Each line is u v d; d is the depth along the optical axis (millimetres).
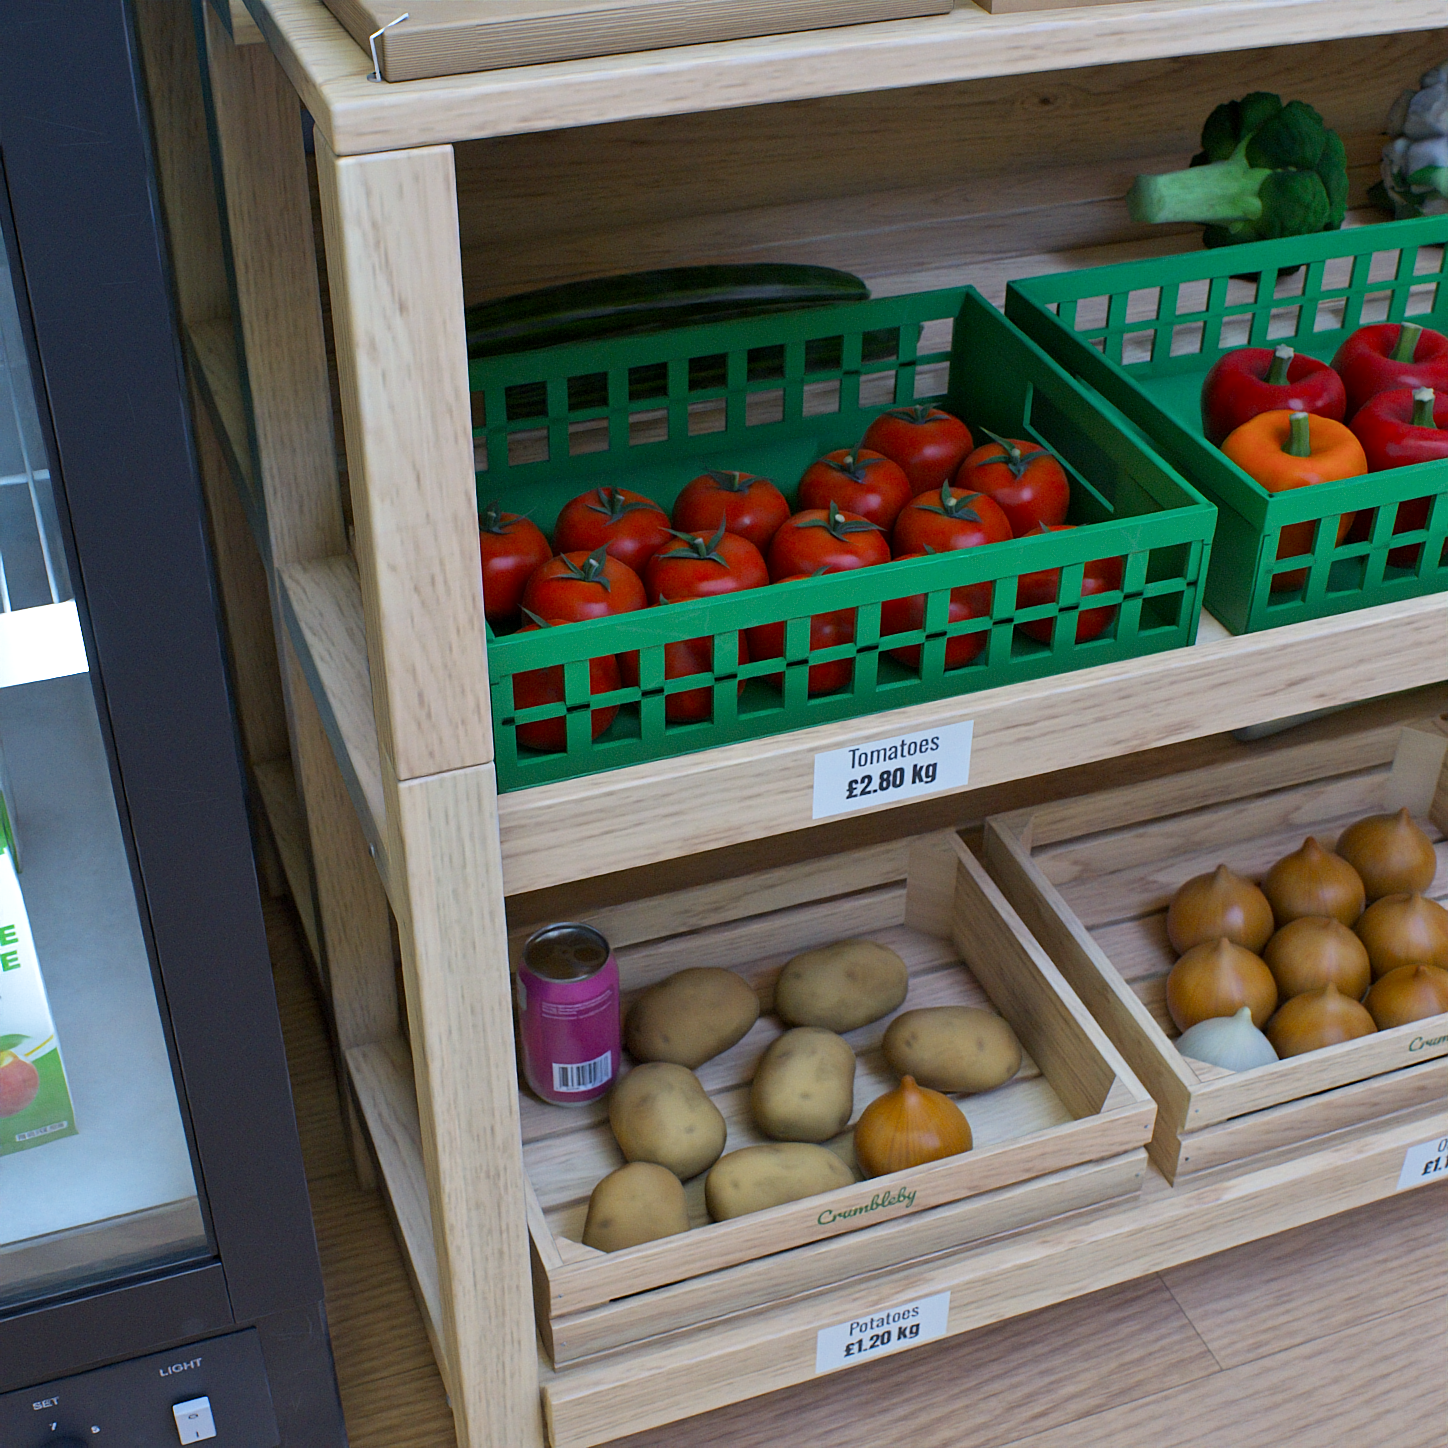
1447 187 1526
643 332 1327
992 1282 1260
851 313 1265
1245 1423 1379
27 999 1118
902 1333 1255
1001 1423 1379
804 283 1426
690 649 1031
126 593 860
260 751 1712
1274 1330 1440
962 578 1039
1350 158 1721
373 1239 1500
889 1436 1370
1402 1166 1352
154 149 1426
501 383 1210
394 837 959
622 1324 1211
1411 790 1623
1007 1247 1295
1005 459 1184
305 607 1185
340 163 750
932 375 1389
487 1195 1080
